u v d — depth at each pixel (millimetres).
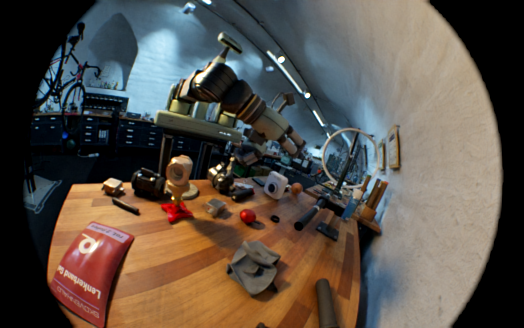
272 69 2538
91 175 989
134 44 1117
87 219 126
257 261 234
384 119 942
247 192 562
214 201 399
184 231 273
